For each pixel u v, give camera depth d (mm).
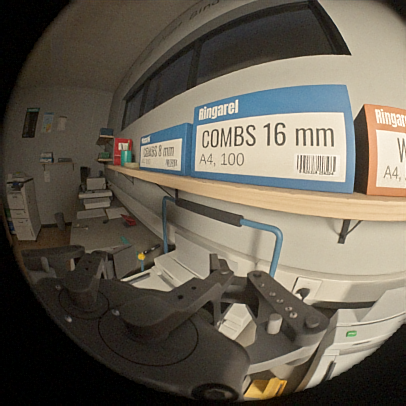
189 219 613
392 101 175
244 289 59
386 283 129
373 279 172
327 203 140
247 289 59
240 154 246
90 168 2087
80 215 754
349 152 150
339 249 280
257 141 228
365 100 233
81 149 1869
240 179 246
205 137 289
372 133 126
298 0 297
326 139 169
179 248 437
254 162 232
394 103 172
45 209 1025
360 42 184
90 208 968
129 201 1044
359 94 241
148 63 1014
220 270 69
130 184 1095
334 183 164
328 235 305
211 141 280
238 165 248
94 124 2058
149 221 801
